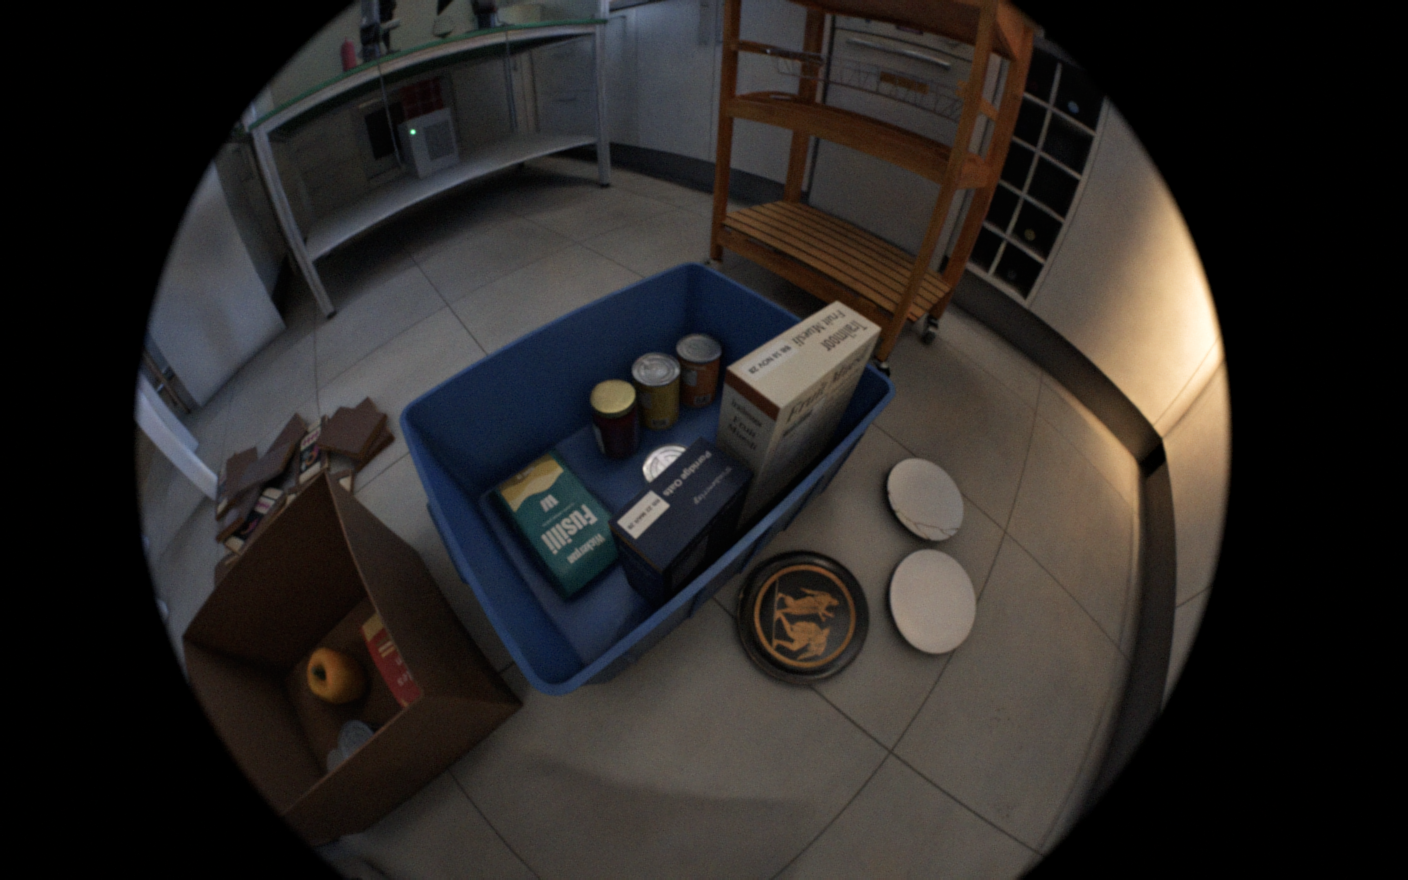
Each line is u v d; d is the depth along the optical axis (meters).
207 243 0.485
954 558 0.539
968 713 0.385
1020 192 0.619
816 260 0.736
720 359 0.698
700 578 0.313
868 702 0.418
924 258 0.518
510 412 0.545
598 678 0.343
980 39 0.210
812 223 0.869
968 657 0.438
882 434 0.691
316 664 0.321
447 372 0.771
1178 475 0.409
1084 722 0.313
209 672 0.179
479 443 0.534
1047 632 0.437
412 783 0.280
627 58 1.158
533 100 1.723
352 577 0.430
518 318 0.883
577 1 0.859
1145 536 0.514
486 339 0.836
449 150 1.217
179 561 0.389
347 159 1.184
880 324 0.666
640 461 0.640
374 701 0.373
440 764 0.313
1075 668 0.383
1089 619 0.432
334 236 0.892
